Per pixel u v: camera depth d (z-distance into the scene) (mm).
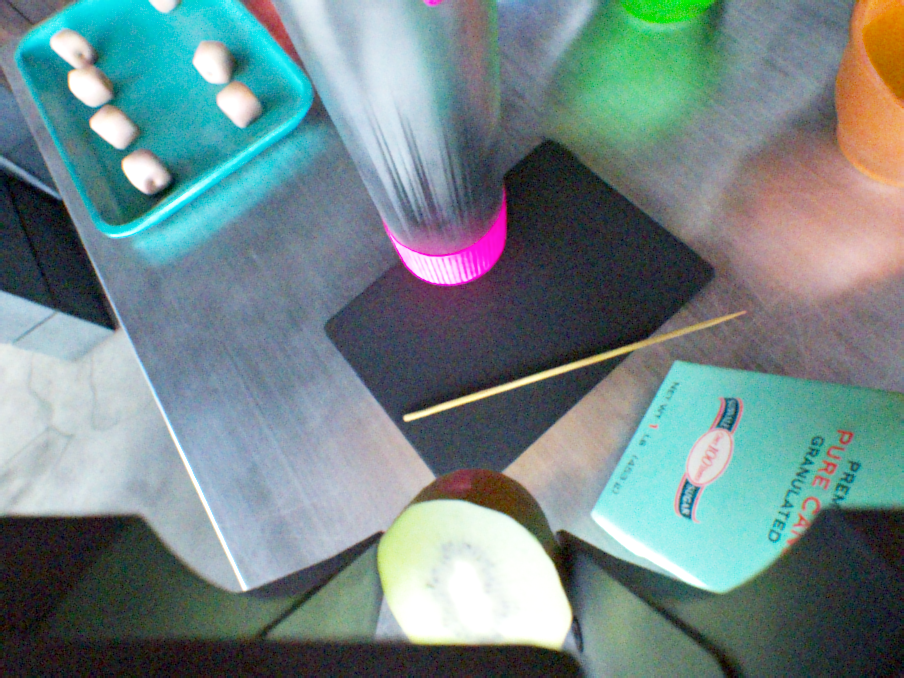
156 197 334
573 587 118
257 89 354
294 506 251
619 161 289
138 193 338
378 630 225
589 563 103
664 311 250
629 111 300
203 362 288
